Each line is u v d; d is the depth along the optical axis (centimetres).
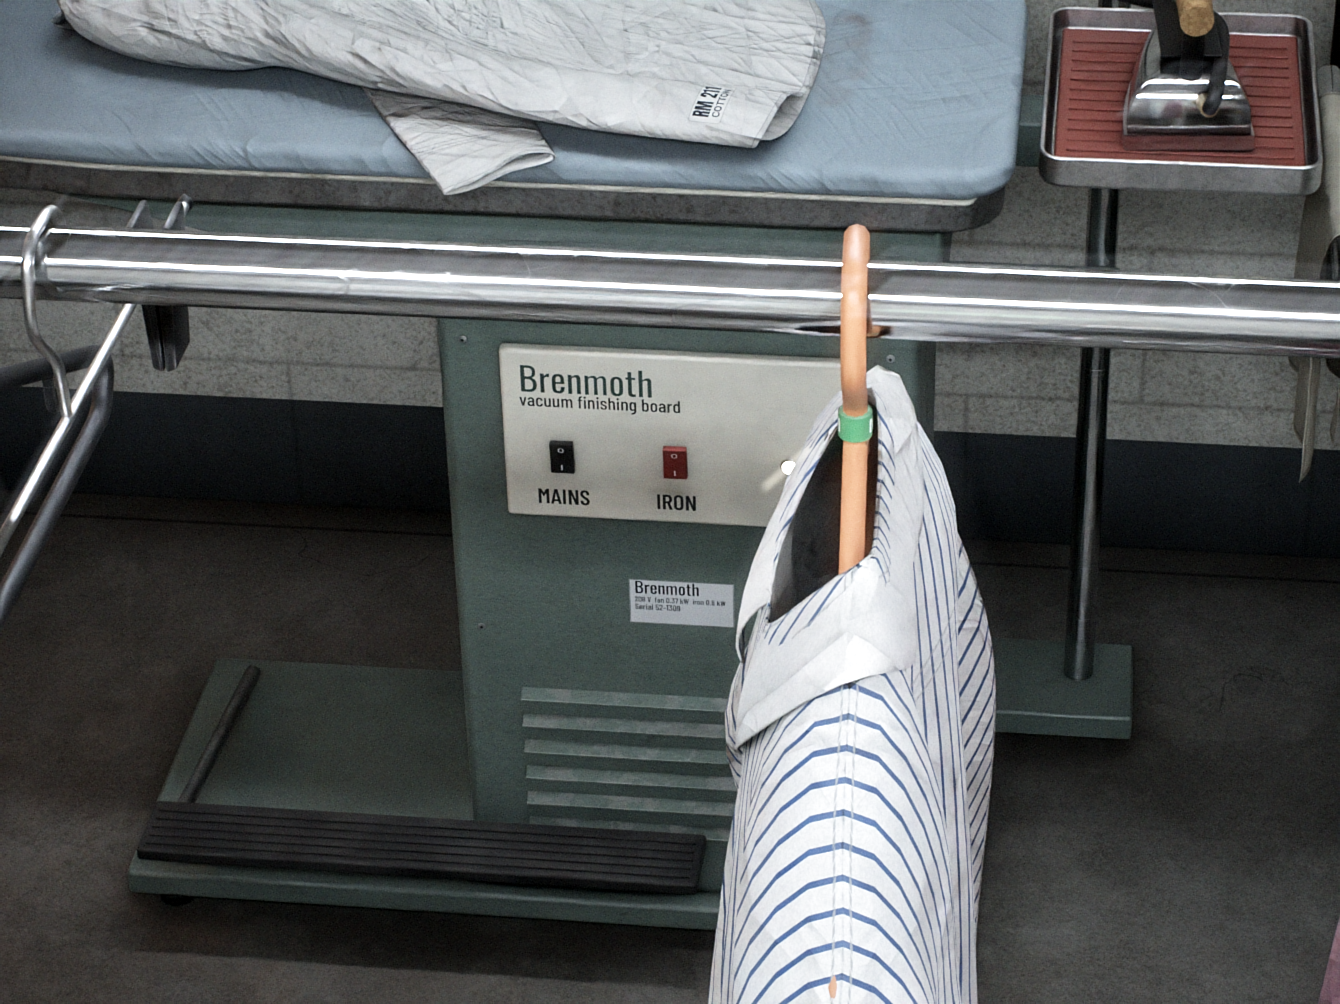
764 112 278.0
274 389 396.2
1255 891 340.2
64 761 362.3
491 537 310.9
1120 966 330.9
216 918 339.6
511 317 119.5
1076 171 281.0
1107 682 361.1
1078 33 305.0
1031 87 362.5
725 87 282.0
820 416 141.4
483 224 293.7
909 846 115.7
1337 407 299.7
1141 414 383.6
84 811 354.9
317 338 391.5
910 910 114.8
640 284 118.1
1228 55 283.9
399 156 283.2
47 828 352.5
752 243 291.4
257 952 335.0
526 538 310.5
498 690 320.8
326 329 390.7
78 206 385.5
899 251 290.1
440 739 354.6
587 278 118.3
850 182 279.1
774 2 305.7
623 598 313.0
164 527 401.3
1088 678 361.8
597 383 298.4
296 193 287.3
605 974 331.2
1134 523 391.8
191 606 387.0
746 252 291.7
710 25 301.6
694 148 282.2
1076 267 333.0
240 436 400.5
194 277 120.0
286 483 403.5
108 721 368.4
